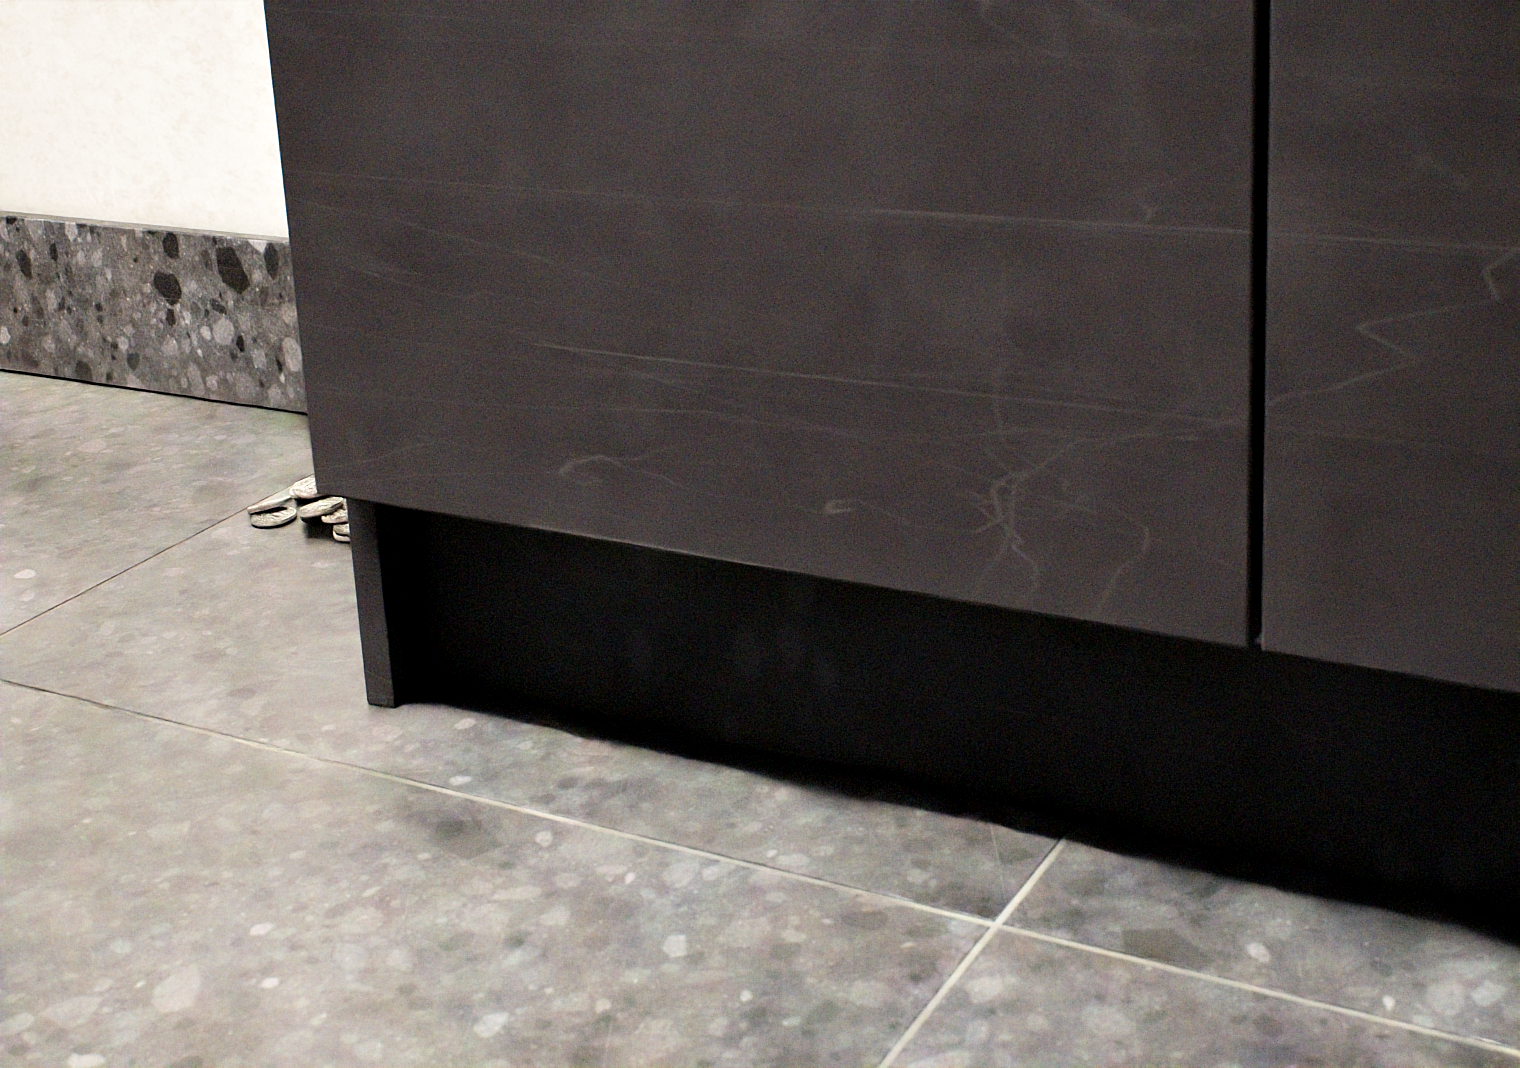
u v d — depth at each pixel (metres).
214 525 1.295
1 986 0.844
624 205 0.881
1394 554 0.757
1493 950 0.803
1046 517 0.822
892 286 0.829
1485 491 0.736
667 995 0.810
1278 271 0.752
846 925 0.846
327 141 0.951
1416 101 0.714
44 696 1.087
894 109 0.809
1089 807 0.904
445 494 0.969
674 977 0.821
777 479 0.878
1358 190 0.731
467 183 0.918
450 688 1.066
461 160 0.917
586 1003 0.808
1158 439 0.791
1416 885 0.840
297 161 0.962
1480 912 0.827
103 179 1.530
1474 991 0.780
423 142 0.924
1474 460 0.735
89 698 1.081
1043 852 0.888
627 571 0.994
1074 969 0.809
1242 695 0.856
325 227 0.964
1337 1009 0.776
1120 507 0.805
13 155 1.569
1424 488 0.746
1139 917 0.839
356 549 1.033
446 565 1.048
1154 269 0.774
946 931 0.838
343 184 0.952
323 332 0.981
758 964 0.825
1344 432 0.755
